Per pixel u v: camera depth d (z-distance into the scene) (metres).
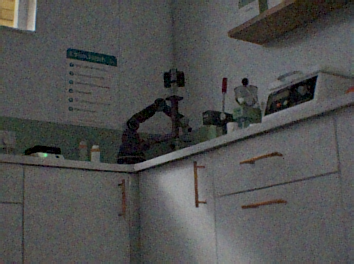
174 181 2.173
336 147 1.537
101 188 2.328
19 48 2.899
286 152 1.696
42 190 2.187
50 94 2.938
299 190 1.633
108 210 2.322
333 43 2.386
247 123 2.794
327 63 2.404
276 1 2.482
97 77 3.109
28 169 2.175
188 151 2.083
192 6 3.321
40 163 2.187
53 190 2.212
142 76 3.279
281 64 2.643
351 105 1.511
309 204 1.595
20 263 2.071
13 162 2.129
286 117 1.684
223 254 1.882
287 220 1.659
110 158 3.041
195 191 1.979
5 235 2.065
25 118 2.833
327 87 1.909
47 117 2.900
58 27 3.052
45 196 2.188
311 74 1.954
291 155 1.677
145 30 3.365
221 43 3.047
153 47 3.369
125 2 3.333
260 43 2.752
